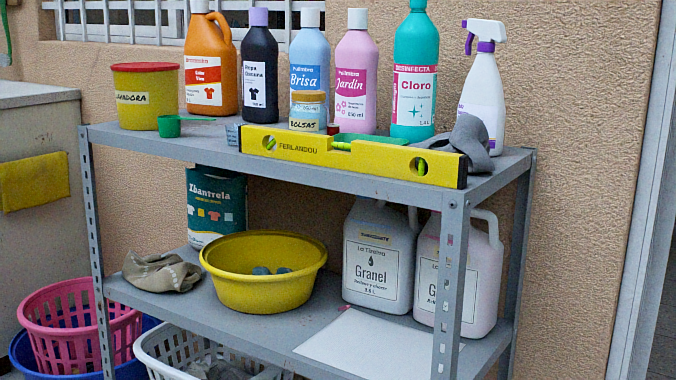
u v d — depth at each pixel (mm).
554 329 1344
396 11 1377
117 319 1759
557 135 1248
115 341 2111
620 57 1151
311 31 1373
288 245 1572
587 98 1200
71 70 2060
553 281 1321
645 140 1178
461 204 938
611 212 1223
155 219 1992
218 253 1506
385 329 1313
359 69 1301
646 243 1219
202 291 1485
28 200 1897
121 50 1901
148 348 1630
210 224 1653
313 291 1497
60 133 2024
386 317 1376
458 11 1301
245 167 1162
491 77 1153
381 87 1441
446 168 968
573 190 1255
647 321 1390
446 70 1345
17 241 1954
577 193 1252
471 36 1177
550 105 1242
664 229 1328
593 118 1202
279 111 1619
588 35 1173
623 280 1259
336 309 1409
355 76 1308
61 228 2085
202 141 1279
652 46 1117
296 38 1388
